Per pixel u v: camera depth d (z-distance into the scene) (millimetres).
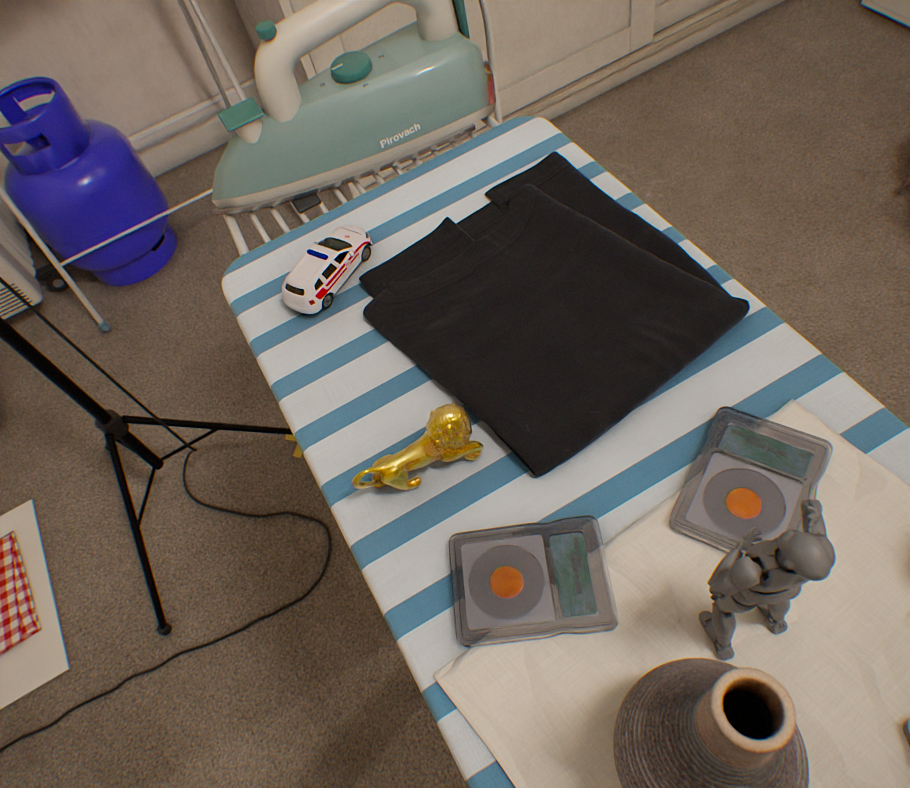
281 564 1387
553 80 1874
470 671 396
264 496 1479
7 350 1863
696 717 249
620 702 375
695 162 1783
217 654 1312
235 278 608
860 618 376
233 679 1281
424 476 471
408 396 508
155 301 1863
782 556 278
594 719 372
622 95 1976
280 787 1169
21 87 1651
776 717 226
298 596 1345
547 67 1842
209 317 1795
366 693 1226
